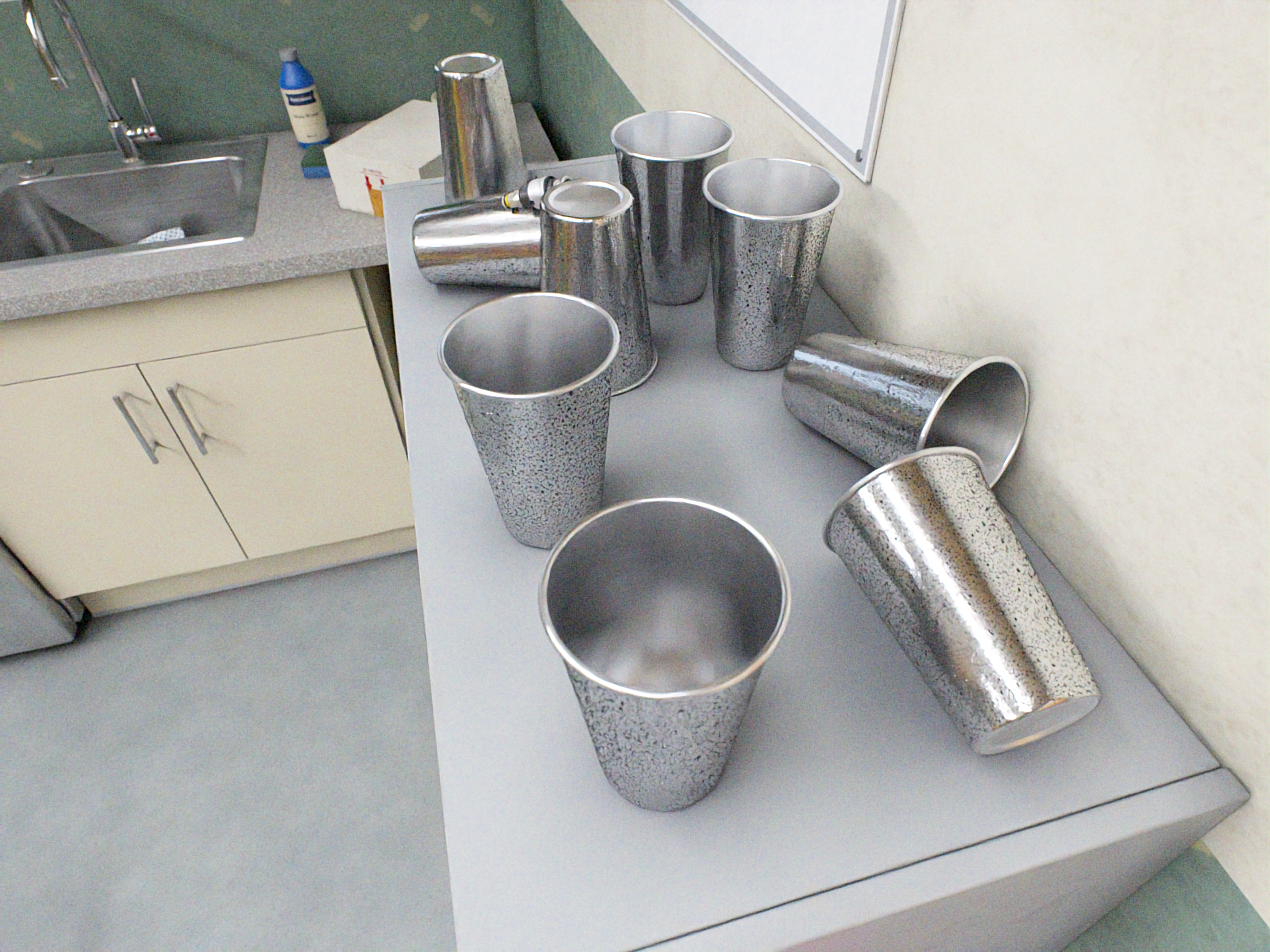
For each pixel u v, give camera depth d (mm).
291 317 1495
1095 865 353
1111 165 351
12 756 1703
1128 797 343
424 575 437
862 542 378
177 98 1687
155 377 1505
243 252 1391
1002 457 447
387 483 1834
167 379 1514
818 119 591
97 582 1806
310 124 1665
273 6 1622
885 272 551
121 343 1443
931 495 364
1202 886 384
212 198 1722
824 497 473
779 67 636
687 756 293
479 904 318
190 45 1630
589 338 415
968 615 337
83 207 1668
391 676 1824
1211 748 362
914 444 403
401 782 1646
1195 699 365
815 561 439
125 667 1855
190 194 1705
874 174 540
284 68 1603
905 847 330
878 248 554
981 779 350
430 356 582
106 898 1497
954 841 331
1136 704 374
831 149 581
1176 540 357
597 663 343
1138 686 380
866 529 376
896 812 340
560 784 352
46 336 1398
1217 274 313
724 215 481
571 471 402
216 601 1987
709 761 307
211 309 1444
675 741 279
